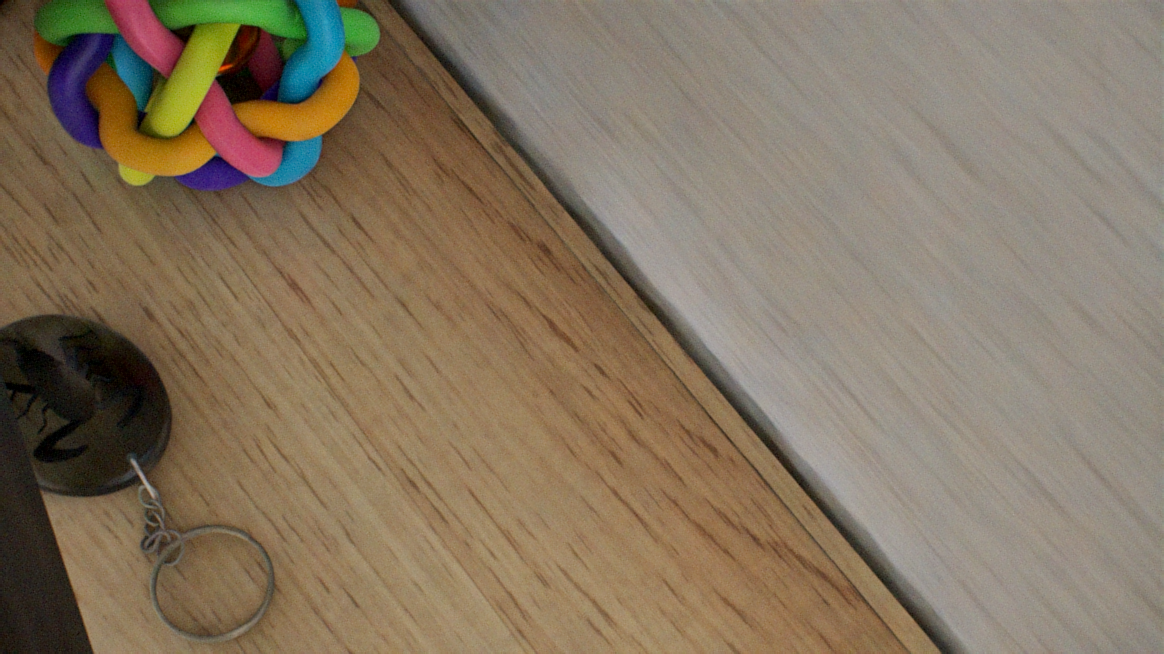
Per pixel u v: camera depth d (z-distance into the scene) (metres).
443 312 0.508
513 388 0.497
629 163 0.481
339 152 0.533
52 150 0.532
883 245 0.386
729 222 0.447
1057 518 0.386
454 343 0.504
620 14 0.436
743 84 0.401
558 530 0.478
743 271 0.456
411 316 0.508
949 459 0.414
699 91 0.421
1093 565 0.383
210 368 0.499
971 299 0.366
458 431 0.491
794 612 0.468
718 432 0.492
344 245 0.518
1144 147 0.293
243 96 0.542
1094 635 0.400
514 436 0.491
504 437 0.490
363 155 0.533
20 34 0.552
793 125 0.391
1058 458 0.371
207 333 0.504
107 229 0.520
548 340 0.504
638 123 0.462
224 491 0.482
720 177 0.437
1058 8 0.292
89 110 0.489
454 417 0.493
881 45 0.344
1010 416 0.379
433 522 0.479
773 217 0.424
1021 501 0.395
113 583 0.470
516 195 0.527
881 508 0.463
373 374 0.499
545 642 0.463
